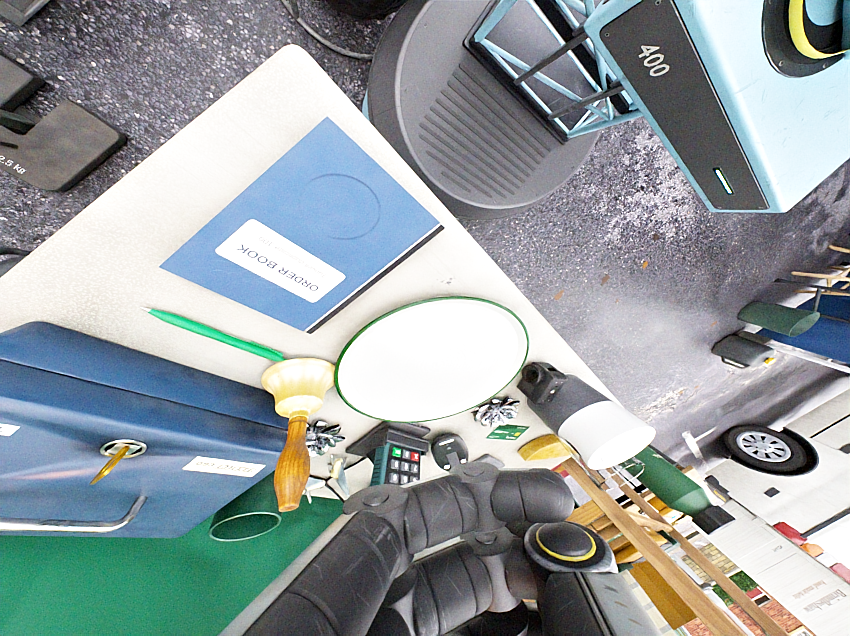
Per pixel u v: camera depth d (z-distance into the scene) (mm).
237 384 299
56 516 224
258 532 334
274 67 187
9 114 567
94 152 640
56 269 210
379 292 299
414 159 616
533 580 95
